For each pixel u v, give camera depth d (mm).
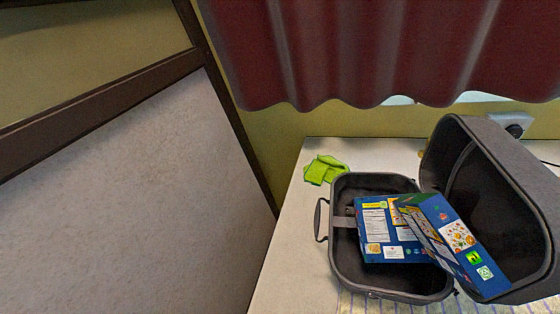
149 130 492
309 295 437
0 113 286
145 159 485
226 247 812
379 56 501
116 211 428
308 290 445
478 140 293
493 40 475
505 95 504
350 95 612
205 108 675
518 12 426
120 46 429
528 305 355
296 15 480
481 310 362
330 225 452
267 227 1204
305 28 512
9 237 295
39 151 311
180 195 587
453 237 257
